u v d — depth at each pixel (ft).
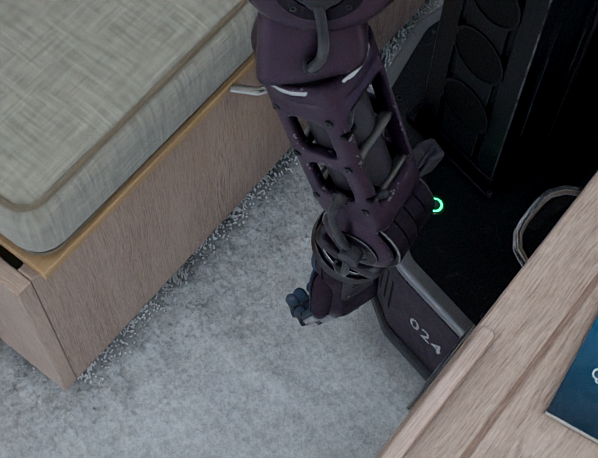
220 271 4.626
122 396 4.395
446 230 3.815
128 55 3.323
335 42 2.154
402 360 4.473
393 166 2.605
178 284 4.586
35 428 4.337
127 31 3.357
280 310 4.557
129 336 4.500
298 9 2.032
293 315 3.333
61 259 3.412
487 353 2.668
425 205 2.717
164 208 3.926
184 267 4.632
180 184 3.918
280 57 2.193
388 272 3.972
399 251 2.680
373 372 4.450
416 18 5.175
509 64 3.329
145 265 4.090
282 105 2.376
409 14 4.869
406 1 4.737
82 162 3.188
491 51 3.364
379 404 4.395
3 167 3.163
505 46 3.308
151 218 3.885
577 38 3.397
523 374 2.646
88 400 4.387
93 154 3.206
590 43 3.462
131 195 3.644
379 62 2.358
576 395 2.606
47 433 4.329
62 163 3.181
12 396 4.390
